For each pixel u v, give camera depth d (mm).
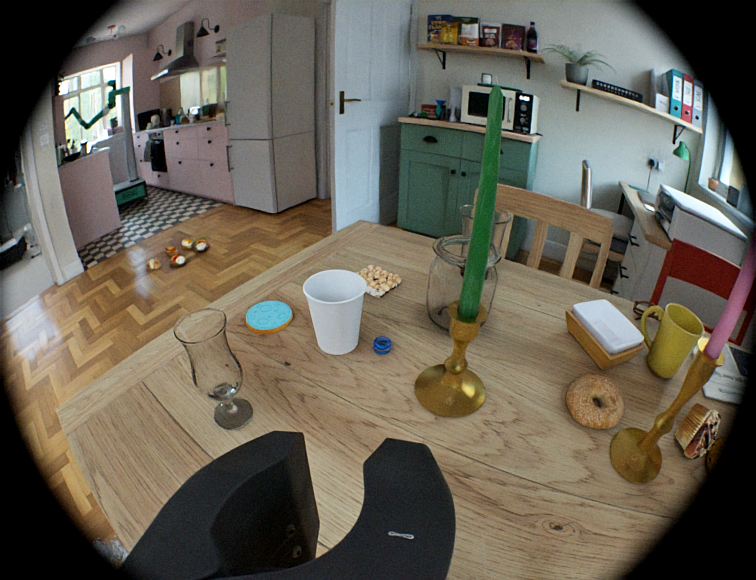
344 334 443
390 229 830
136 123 4151
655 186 1707
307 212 3076
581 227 766
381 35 1923
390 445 115
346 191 2242
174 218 3070
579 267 2304
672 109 1216
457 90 2100
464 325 339
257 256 2338
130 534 204
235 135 2796
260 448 108
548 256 2419
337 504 281
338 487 298
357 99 1906
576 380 393
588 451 312
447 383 393
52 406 1025
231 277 2093
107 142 3635
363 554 59
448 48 1916
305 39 2458
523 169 1877
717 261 544
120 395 361
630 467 272
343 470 315
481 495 286
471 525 258
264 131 2586
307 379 426
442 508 74
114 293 1893
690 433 253
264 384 411
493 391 407
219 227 2811
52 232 1788
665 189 1056
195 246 2374
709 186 1238
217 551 57
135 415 339
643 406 353
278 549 95
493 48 1740
